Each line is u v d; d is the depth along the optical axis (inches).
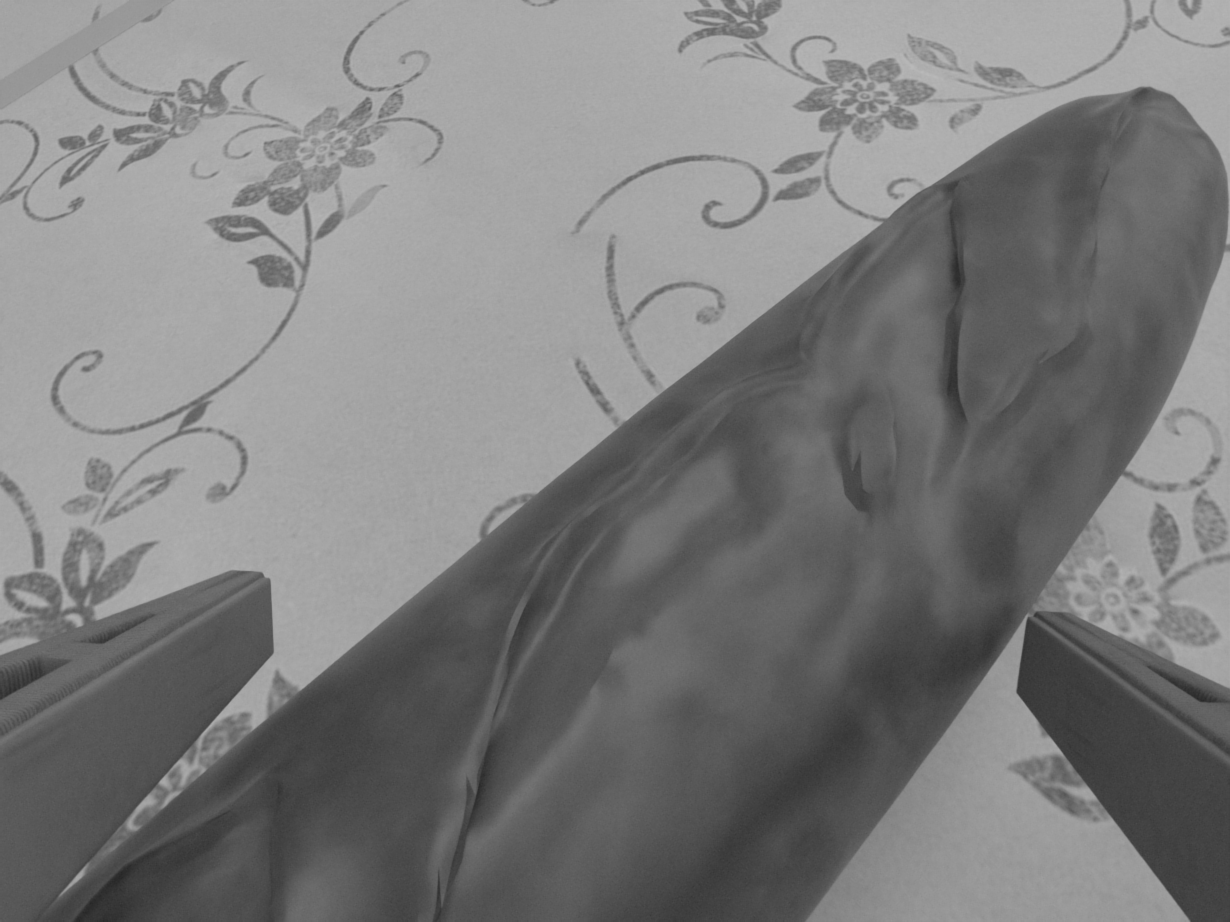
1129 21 9.93
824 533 3.47
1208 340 7.48
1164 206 4.69
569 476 3.98
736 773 3.01
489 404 7.83
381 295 8.67
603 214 8.99
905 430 3.77
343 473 7.58
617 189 9.17
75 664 2.66
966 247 4.32
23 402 8.38
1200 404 7.15
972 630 3.54
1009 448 3.79
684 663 3.15
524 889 2.82
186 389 8.26
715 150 9.35
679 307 8.23
